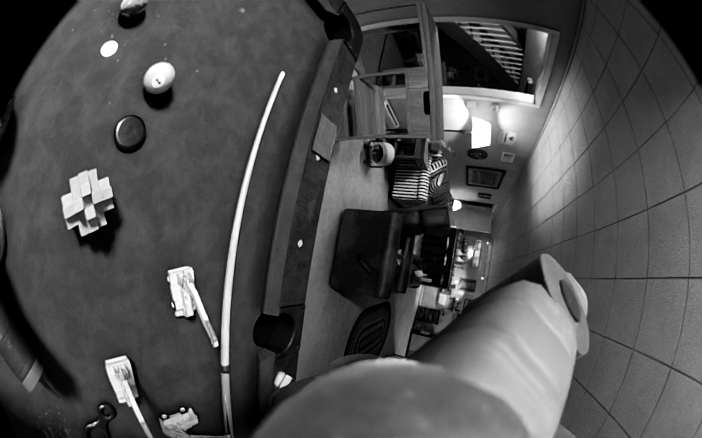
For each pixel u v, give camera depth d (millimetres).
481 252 7772
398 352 6753
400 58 3198
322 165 645
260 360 548
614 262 824
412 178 3424
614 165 768
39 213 95
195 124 319
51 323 122
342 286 2327
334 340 2739
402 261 2805
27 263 80
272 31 373
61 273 145
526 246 2928
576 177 1351
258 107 437
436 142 3307
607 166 853
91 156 162
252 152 452
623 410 430
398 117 2849
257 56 375
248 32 321
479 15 944
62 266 147
